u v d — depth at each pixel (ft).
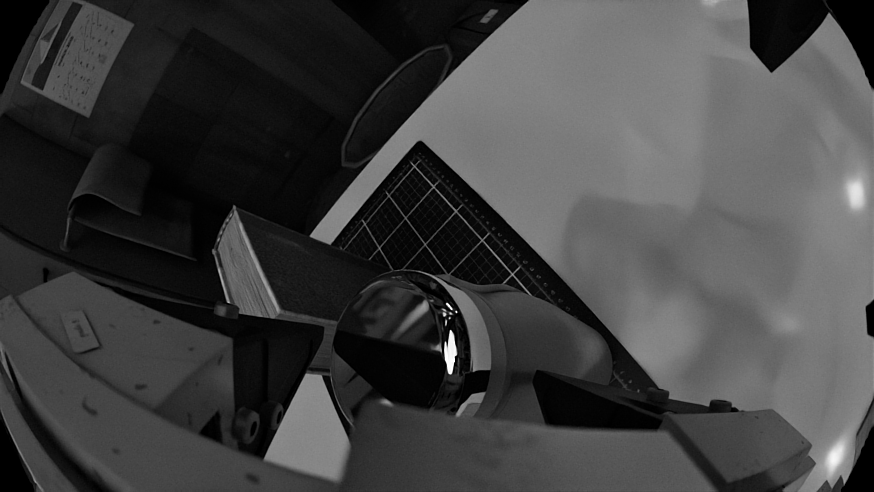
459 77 1.460
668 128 0.882
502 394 0.323
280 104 3.142
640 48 0.988
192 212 2.887
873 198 0.351
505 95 1.279
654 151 0.896
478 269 1.128
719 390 0.640
